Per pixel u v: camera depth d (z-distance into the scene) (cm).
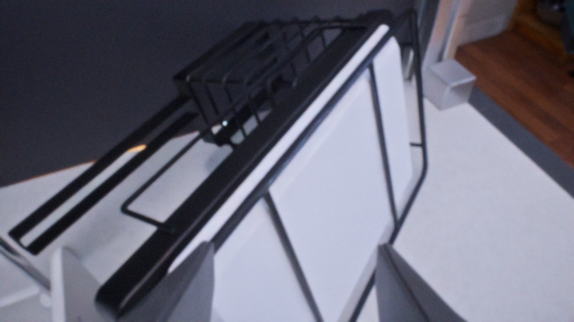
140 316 6.1
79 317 19.9
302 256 20.8
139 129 28.2
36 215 23.1
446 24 41.2
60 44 31.3
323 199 21.7
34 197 37.5
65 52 31.9
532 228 33.1
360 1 39.0
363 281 30.6
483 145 39.7
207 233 15.9
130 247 33.5
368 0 39.3
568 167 37.7
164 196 37.0
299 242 20.3
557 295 29.3
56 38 30.9
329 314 24.7
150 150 28.4
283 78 42.1
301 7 37.0
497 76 182.8
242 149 19.0
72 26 30.8
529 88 176.1
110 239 34.1
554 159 38.5
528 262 31.1
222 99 41.0
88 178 24.8
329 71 22.9
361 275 30.9
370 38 25.8
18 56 30.8
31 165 38.0
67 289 19.6
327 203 22.2
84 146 38.7
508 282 30.1
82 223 35.3
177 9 32.9
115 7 31.0
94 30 31.6
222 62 29.3
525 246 32.0
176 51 35.4
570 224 33.2
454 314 6.2
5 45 29.9
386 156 27.4
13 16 28.8
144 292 14.3
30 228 22.2
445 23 39.8
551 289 29.6
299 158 19.6
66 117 35.9
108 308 13.9
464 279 30.4
